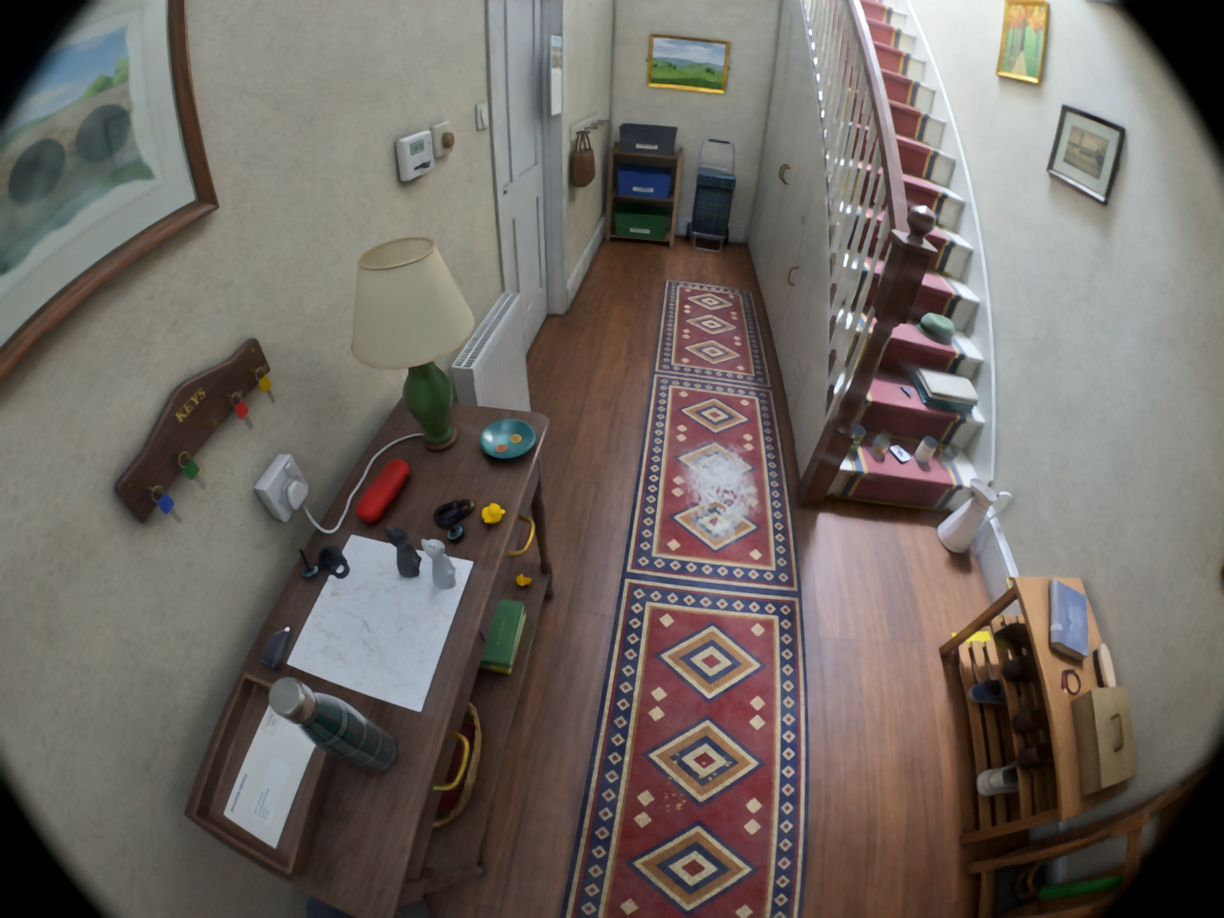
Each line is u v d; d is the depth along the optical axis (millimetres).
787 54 2558
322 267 786
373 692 632
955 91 1796
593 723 1320
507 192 1929
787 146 2673
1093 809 636
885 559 1749
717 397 2453
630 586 1670
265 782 492
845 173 1701
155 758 415
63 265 274
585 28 2226
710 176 3486
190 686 524
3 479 227
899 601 1607
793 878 945
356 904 397
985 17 1271
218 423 581
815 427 1934
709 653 1487
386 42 736
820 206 2002
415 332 739
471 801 990
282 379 737
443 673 668
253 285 620
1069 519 1204
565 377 2543
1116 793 536
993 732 1119
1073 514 1186
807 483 1874
